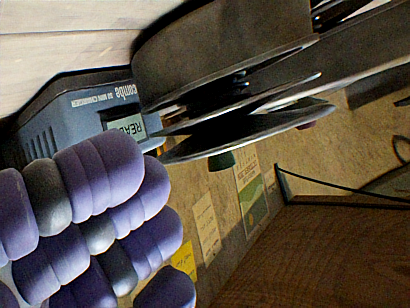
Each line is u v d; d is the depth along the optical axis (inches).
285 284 24.15
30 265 2.18
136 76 8.09
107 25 6.16
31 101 10.05
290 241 29.99
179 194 24.64
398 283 24.41
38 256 2.20
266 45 5.64
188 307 2.75
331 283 24.02
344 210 34.67
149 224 2.77
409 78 66.54
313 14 8.95
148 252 2.69
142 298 2.96
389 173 55.91
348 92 56.94
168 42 6.51
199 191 26.48
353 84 58.15
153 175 2.33
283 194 38.80
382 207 34.44
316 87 9.02
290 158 42.81
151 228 2.75
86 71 9.00
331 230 30.96
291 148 43.60
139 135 9.61
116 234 2.39
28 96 9.29
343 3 10.37
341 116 54.41
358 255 27.13
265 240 31.58
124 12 5.80
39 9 4.57
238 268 28.54
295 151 44.20
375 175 54.66
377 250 27.78
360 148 54.93
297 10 5.83
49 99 8.52
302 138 46.33
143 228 2.77
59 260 2.20
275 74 9.36
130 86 9.86
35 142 9.83
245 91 10.19
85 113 8.37
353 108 56.77
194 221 25.41
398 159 58.95
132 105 9.75
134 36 7.45
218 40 5.80
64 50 6.66
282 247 29.27
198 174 26.75
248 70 8.29
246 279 26.19
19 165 11.38
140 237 2.74
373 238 29.40
